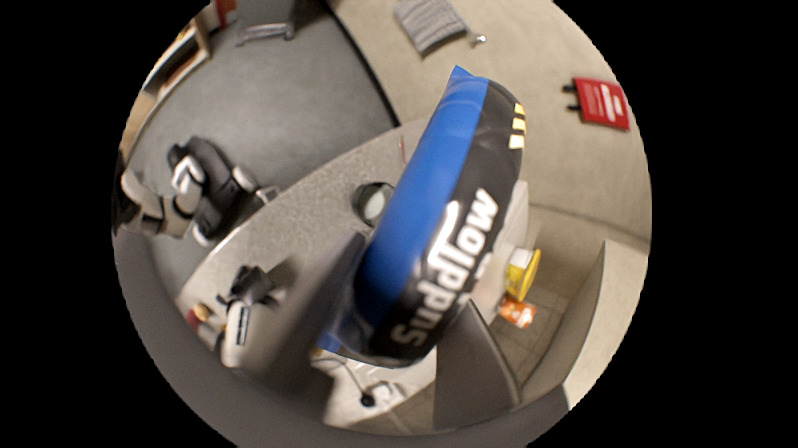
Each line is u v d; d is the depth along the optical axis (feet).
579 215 1.417
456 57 1.825
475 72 1.798
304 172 3.673
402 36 2.139
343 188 1.233
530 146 1.838
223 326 0.820
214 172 2.202
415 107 3.427
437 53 2.008
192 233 2.371
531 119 1.558
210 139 2.273
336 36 2.951
